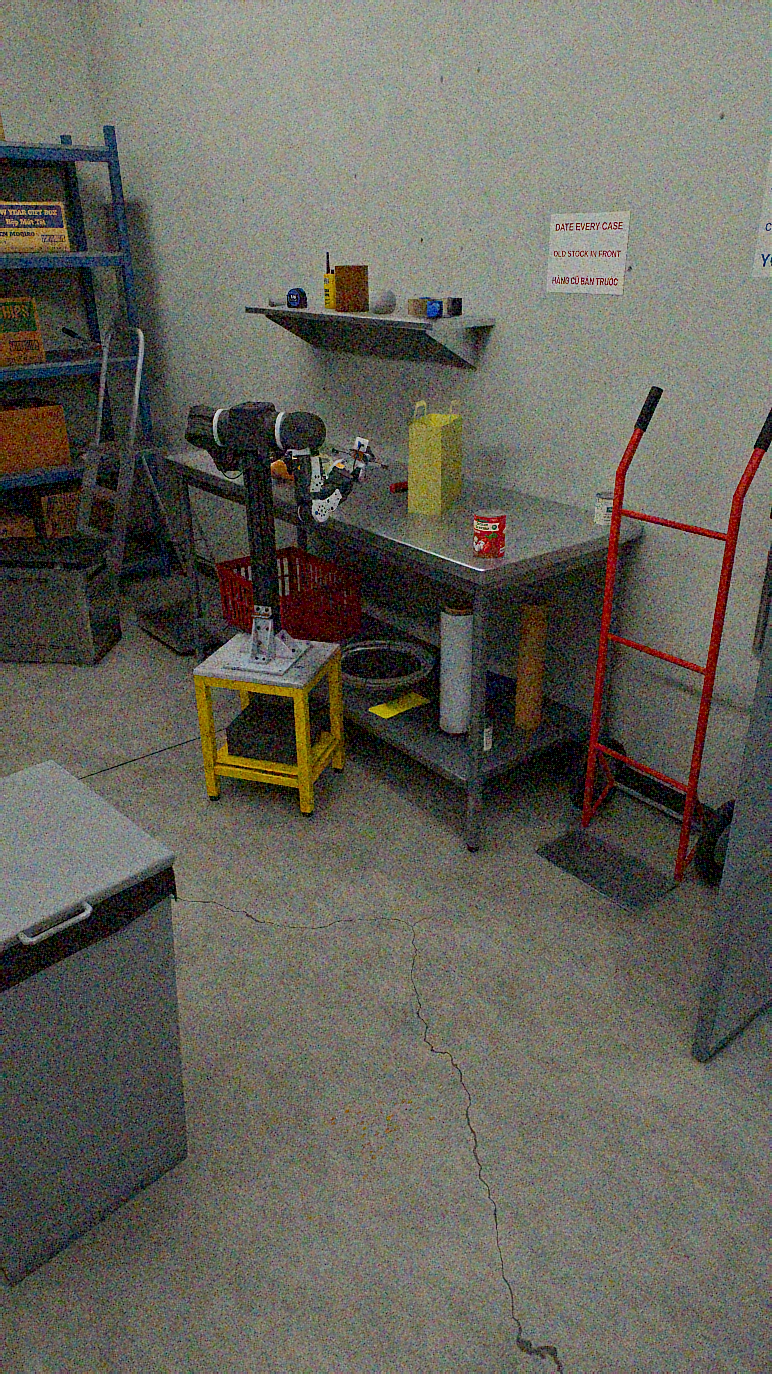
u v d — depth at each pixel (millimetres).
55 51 4440
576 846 2785
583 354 2699
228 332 4205
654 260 2439
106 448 4355
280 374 3969
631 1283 1641
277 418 2565
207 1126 1937
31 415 4440
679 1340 1558
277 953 2397
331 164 3334
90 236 4800
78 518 4546
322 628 3741
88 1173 1686
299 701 2772
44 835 1592
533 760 3257
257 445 2594
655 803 2763
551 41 2502
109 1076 1637
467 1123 1933
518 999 2242
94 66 4482
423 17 2822
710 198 2277
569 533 2611
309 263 3595
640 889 2599
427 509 2803
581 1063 2068
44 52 4414
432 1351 1546
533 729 2960
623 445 2677
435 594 3554
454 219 2946
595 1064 2065
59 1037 1523
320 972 2333
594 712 2693
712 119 2221
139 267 4700
